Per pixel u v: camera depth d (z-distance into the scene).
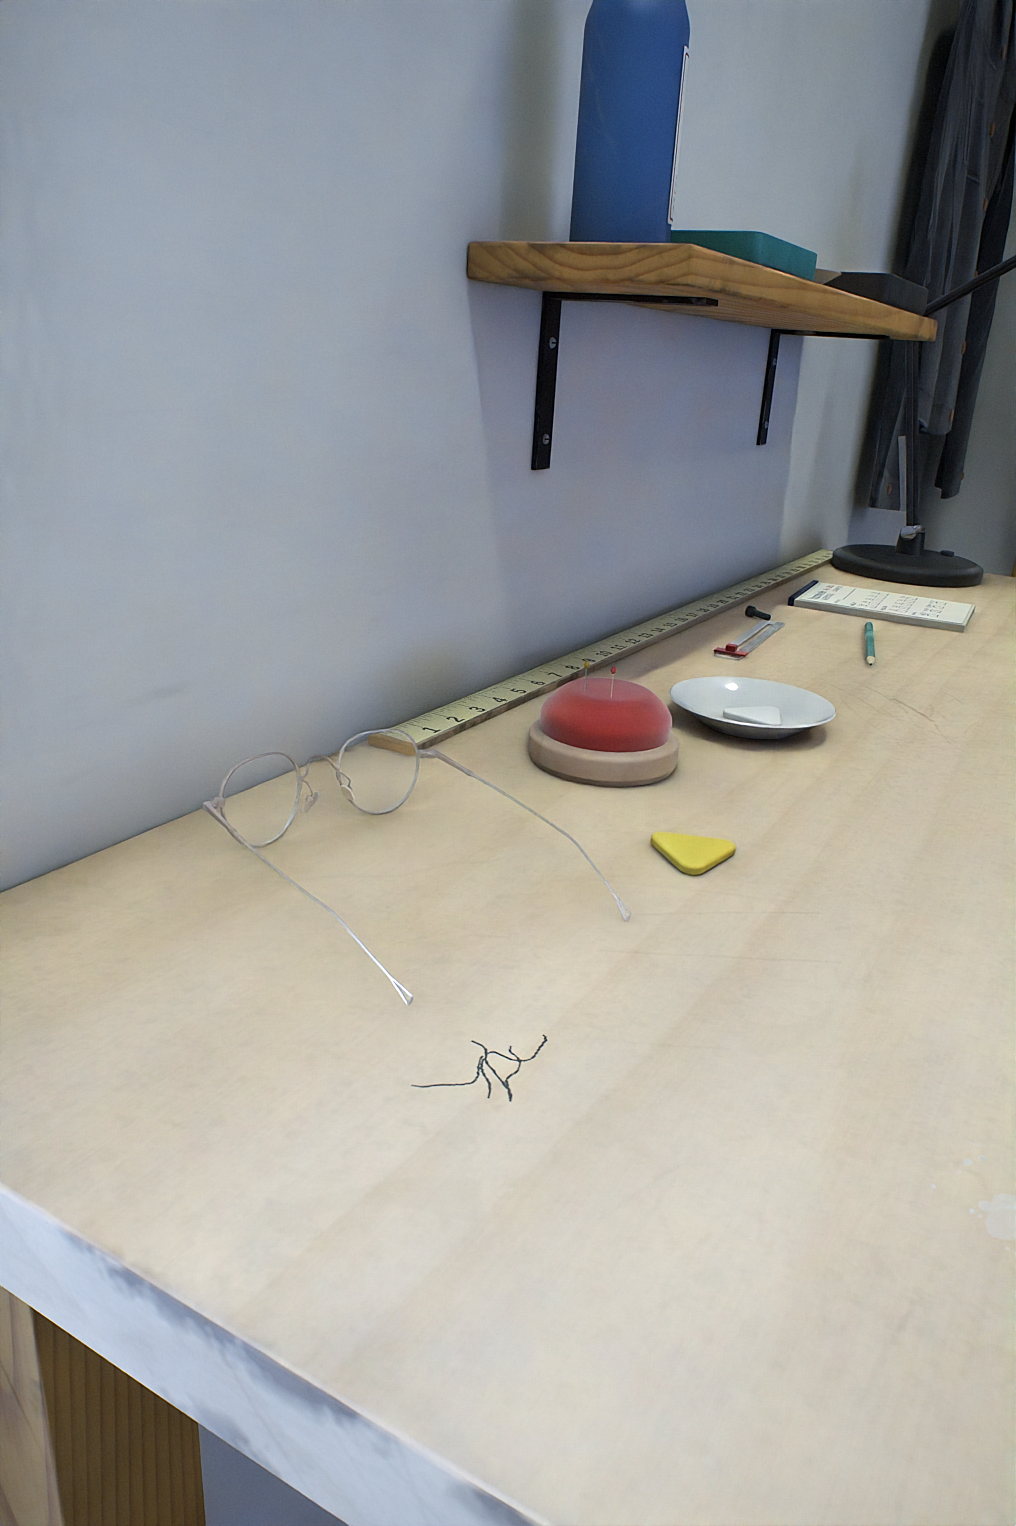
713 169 0.866
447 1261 0.274
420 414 0.609
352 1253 0.274
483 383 0.656
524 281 0.603
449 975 0.400
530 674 0.759
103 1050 0.345
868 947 0.437
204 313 0.462
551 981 0.400
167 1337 0.265
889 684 0.812
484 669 0.736
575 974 0.406
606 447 0.816
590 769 0.580
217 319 0.468
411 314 0.581
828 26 1.013
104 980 0.383
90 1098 0.323
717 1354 0.252
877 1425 0.237
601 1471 0.223
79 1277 0.279
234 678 0.530
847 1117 0.336
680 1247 0.283
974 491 1.856
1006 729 0.724
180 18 0.416
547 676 0.756
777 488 1.194
